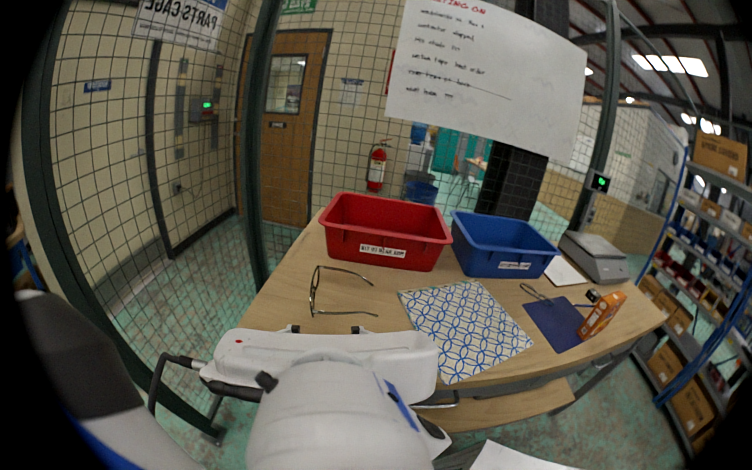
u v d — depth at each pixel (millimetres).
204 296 1172
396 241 571
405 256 593
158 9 183
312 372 89
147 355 543
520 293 576
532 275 639
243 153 824
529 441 605
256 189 926
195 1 285
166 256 1285
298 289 467
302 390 73
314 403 64
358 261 604
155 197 1104
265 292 429
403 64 750
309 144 2079
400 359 142
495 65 740
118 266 716
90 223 473
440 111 816
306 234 695
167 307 922
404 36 707
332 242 577
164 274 1150
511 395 747
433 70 758
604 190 812
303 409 60
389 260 600
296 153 2108
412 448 53
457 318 464
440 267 659
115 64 414
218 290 1278
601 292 587
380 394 85
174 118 1150
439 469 354
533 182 970
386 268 613
